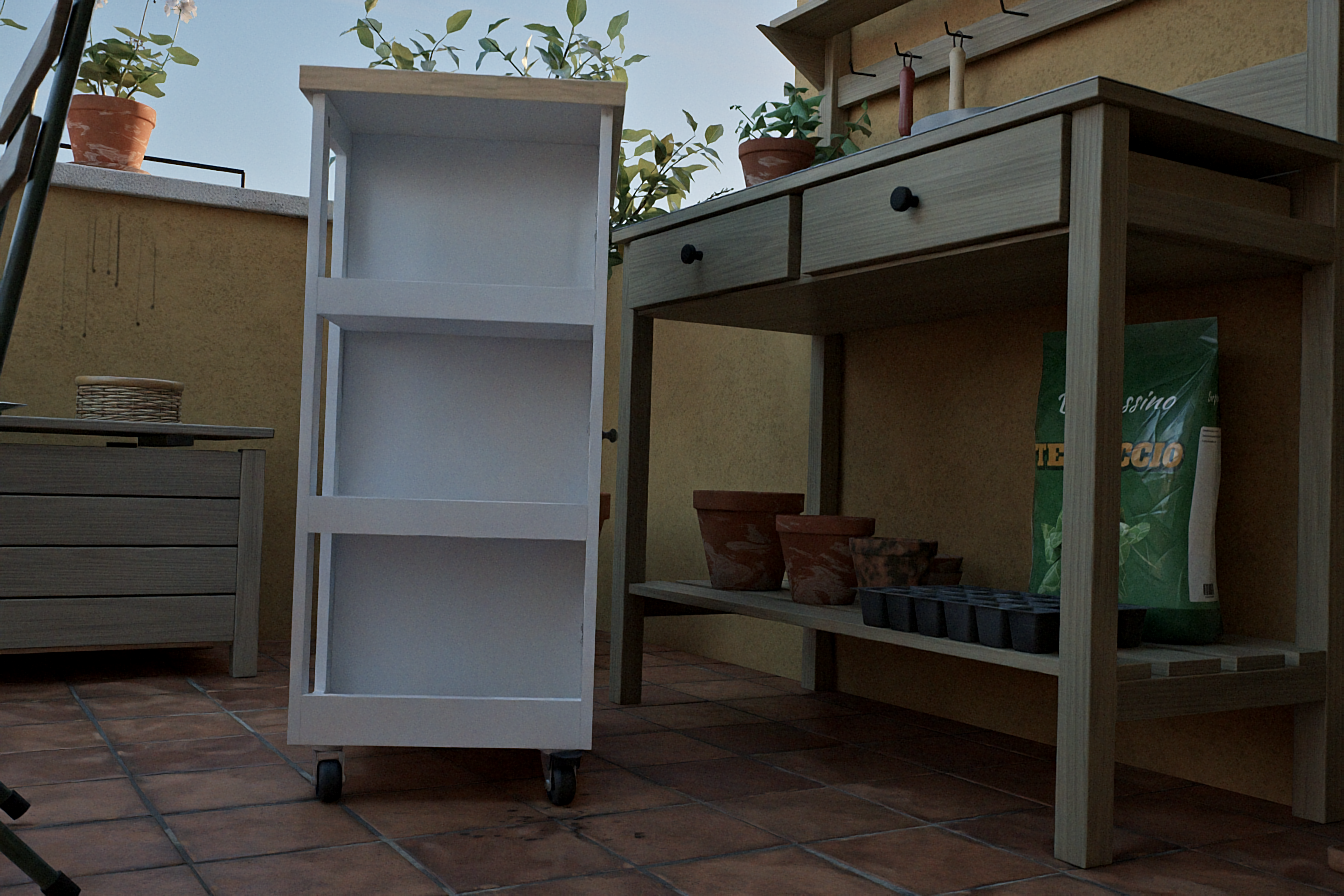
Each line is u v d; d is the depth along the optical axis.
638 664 2.300
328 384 1.710
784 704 2.344
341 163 1.718
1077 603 1.399
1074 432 1.412
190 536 2.403
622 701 2.283
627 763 1.817
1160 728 1.870
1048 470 1.777
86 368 2.788
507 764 1.786
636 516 2.300
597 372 1.586
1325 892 1.324
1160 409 1.655
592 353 1.744
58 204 2.761
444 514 1.568
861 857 1.397
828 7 2.382
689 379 3.050
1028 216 1.468
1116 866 1.392
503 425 1.758
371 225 1.751
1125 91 1.401
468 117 1.657
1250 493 1.760
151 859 1.308
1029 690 2.090
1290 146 1.556
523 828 1.466
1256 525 1.750
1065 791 1.403
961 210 1.564
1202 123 1.471
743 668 2.783
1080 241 1.416
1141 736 1.898
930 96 2.356
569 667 1.756
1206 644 1.630
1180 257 1.574
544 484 1.760
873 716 2.251
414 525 1.565
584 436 1.765
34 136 1.105
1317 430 1.628
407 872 1.292
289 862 1.314
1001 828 1.533
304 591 1.554
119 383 2.452
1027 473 2.113
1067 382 1.424
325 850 1.359
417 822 1.479
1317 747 1.611
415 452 1.748
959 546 2.243
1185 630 1.603
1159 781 1.813
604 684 2.504
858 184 1.738
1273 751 1.715
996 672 2.155
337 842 1.389
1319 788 1.606
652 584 2.282
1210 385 1.624
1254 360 1.763
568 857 1.361
